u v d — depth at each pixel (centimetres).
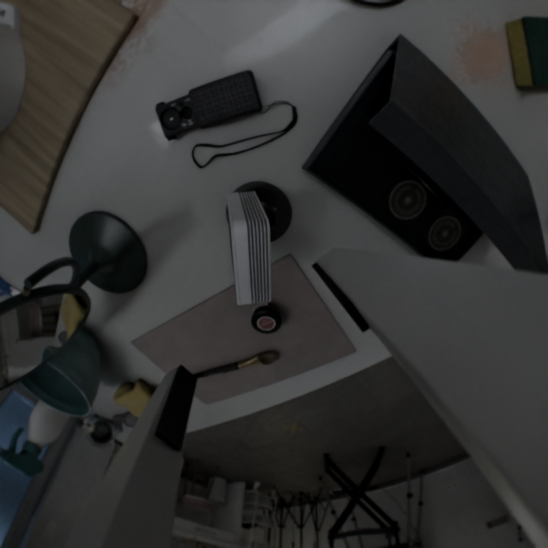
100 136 25.6
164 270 34.2
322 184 27.8
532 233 17.9
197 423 53.9
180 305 36.9
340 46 20.7
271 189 28.2
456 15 17.5
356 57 21.1
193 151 26.5
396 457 225.0
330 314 36.0
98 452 208.2
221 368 41.6
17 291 37.7
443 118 15.1
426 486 233.3
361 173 25.9
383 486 263.2
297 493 287.2
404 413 180.3
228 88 21.6
